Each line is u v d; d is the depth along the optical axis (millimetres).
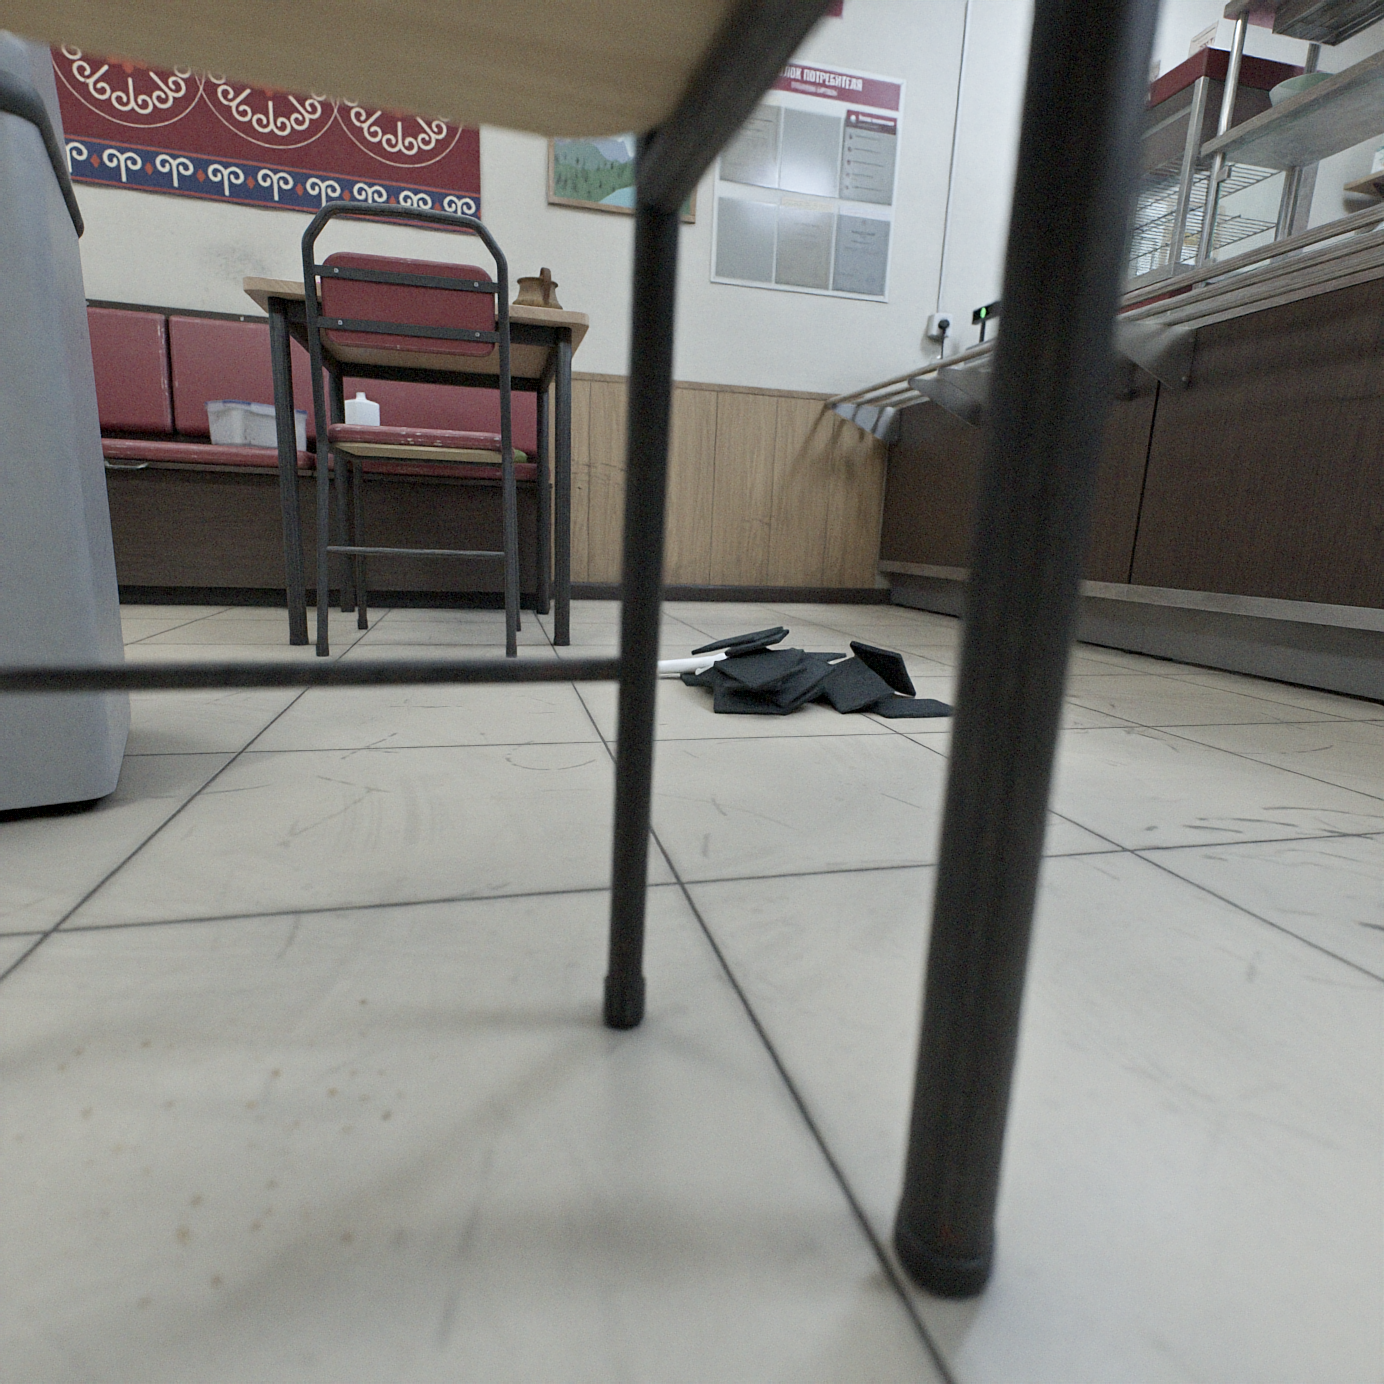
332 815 788
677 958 551
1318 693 1689
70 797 754
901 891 669
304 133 2612
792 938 584
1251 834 837
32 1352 282
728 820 816
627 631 393
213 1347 285
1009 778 272
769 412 3172
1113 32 227
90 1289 305
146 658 1568
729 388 3113
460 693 1364
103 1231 329
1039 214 242
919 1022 313
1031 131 242
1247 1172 383
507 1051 448
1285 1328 308
